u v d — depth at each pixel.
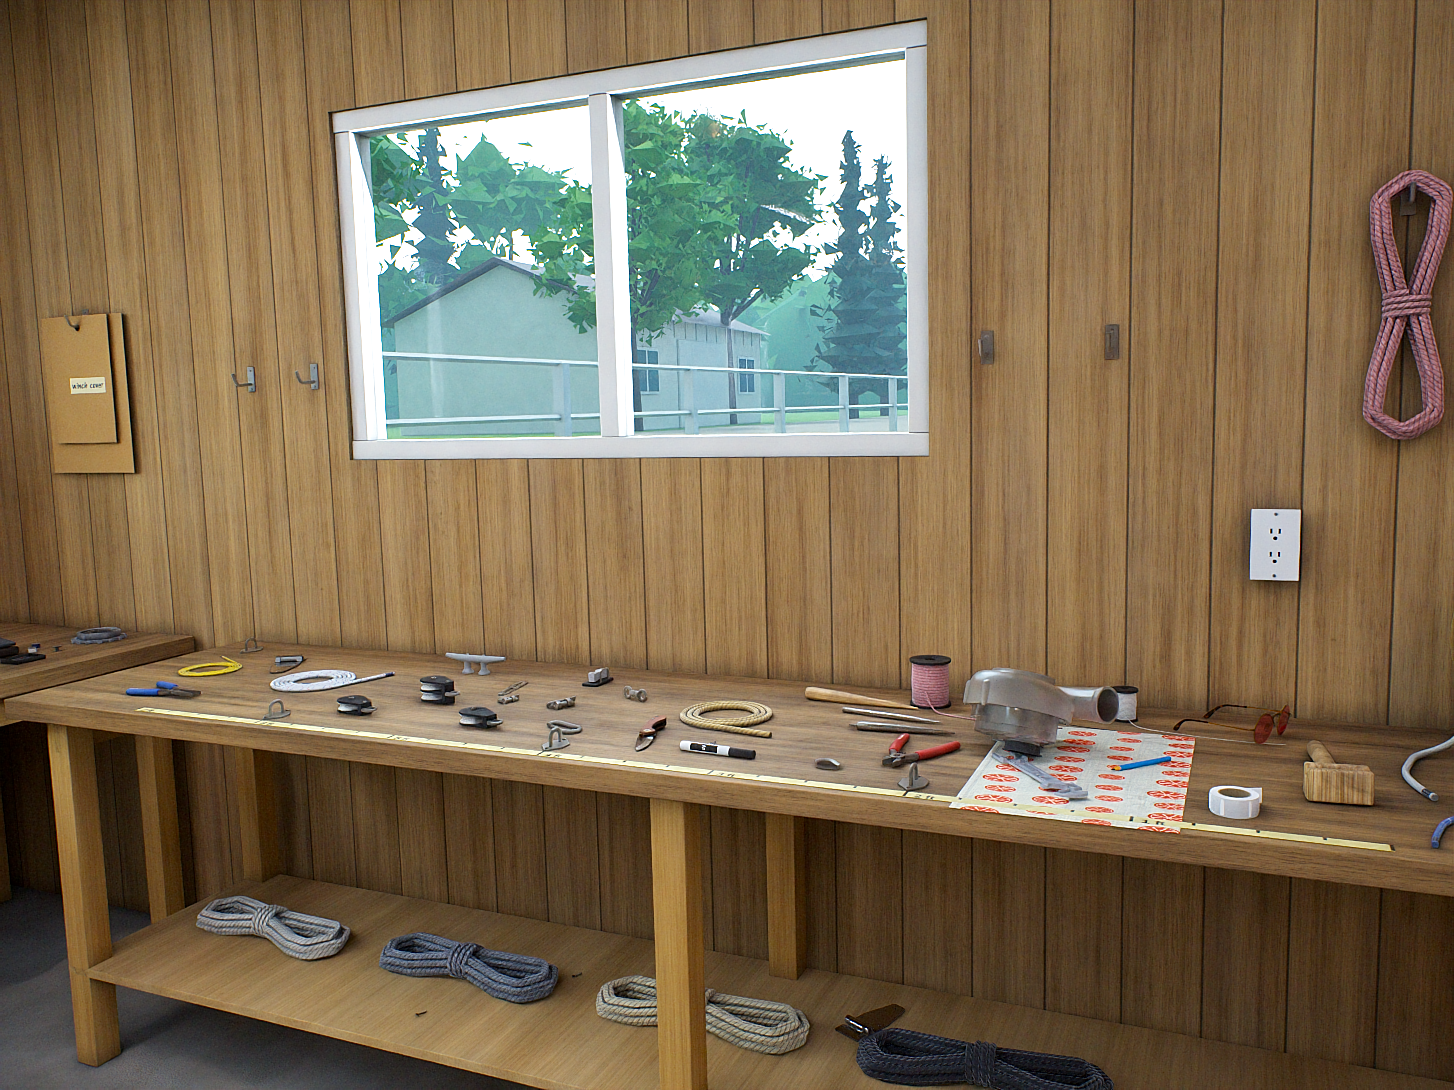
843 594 2.356
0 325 3.255
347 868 2.971
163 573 3.112
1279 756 1.817
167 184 2.950
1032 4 2.086
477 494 2.682
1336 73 1.913
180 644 3.028
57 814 2.463
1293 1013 2.105
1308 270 1.961
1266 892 2.100
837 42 2.243
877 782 1.742
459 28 2.561
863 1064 2.012
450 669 2.586
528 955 2.490
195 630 3.089
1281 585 2.033
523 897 2.761
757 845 2.498
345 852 2.968
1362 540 1.975
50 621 3.313
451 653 2.563
